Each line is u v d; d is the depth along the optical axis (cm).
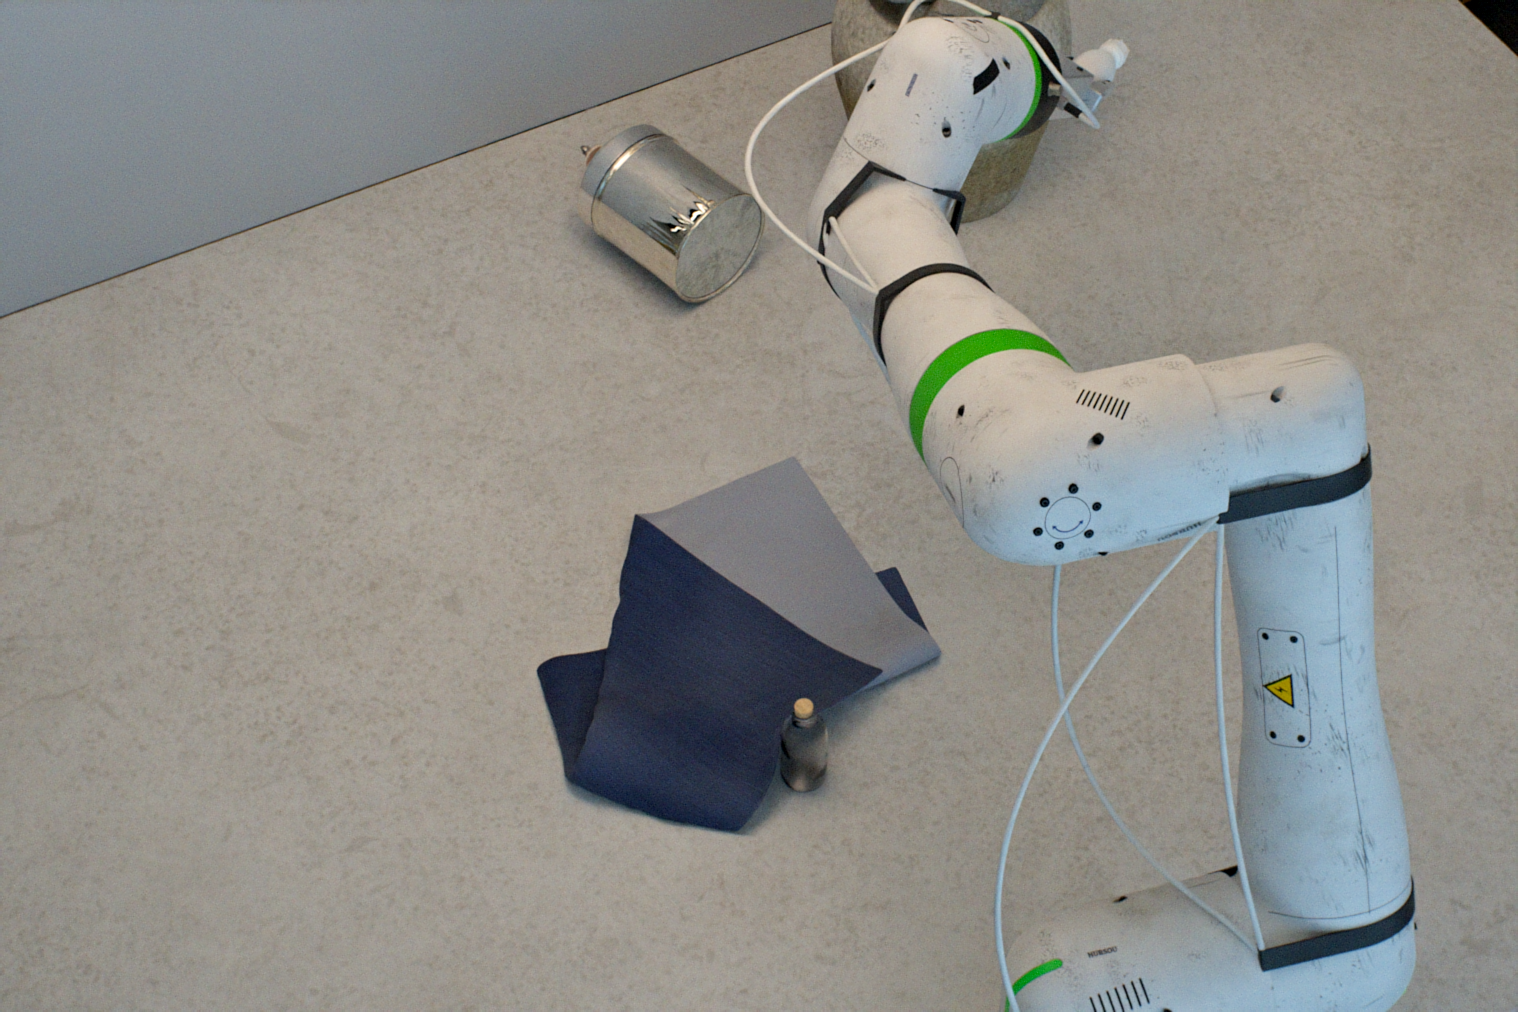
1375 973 203.4
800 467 262.0
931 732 242.8
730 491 259.9
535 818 235.8
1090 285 279.2
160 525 255.5
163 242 276.4
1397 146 294.0
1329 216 286.7
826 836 235.4
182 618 248.6
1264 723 199.8
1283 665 197.1
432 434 263.7
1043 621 251.1
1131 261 281.6
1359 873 200.5
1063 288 278.8
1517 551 258.1
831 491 260.5
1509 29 414.3
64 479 258.8
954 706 244.7
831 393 268.6
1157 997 199.0
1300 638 195.9
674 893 231.3
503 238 281.2
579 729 239.9
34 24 251.3
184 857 232.2
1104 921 202.3
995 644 249.3
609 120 293.1
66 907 228.8
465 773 238.6
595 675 245.0
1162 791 239.4
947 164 223.0
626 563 251.5
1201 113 296.5
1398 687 247.4
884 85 222.2
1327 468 191.8
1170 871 234.1
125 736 240.1
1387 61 302.9
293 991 224.3
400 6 271.8
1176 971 199.7
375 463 261.1
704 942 228.3
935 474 194.4
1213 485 188.8
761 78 298.2
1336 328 276.2
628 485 260.2
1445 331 276.4
